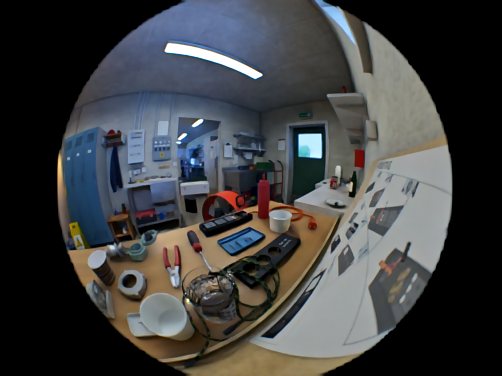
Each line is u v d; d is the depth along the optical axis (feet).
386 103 0.411
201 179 16.248
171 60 2.566
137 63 1.535
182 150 27.470
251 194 10.722
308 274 0.779
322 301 0.281
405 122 0.220
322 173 9.001
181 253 1.017
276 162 11.003
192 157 22.367
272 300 0.590
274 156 11.049
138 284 0.430
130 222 4.427
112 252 0.529
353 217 0.862
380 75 0.286
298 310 0.362
